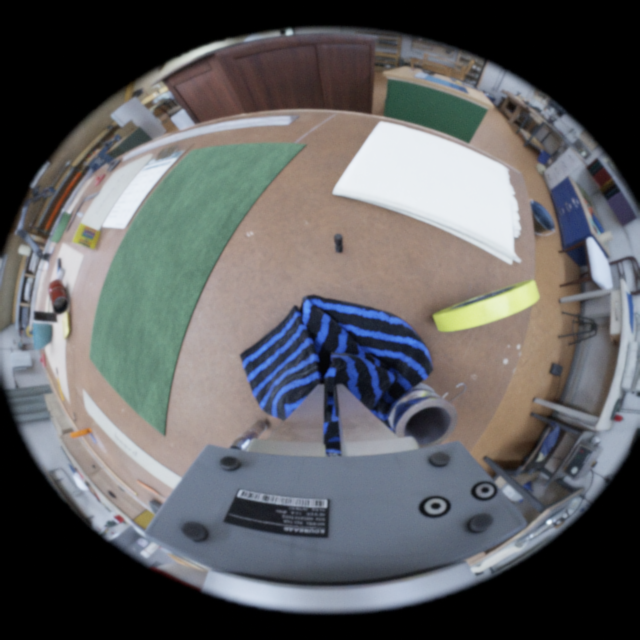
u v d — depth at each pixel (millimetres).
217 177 288
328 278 261
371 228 262
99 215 336
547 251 1077
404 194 253
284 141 290
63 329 300
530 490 602
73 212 417
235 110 325
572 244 893
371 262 259
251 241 273
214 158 297
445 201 248
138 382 270
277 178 280
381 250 259
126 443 267
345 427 84
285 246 268
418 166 256
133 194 316
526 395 1022
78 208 387
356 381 170
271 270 267
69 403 303
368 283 257
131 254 292
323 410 103
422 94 450
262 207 277
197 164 300
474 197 246
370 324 212
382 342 216
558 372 949
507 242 237
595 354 710
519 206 248
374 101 1329
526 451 959
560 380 989
